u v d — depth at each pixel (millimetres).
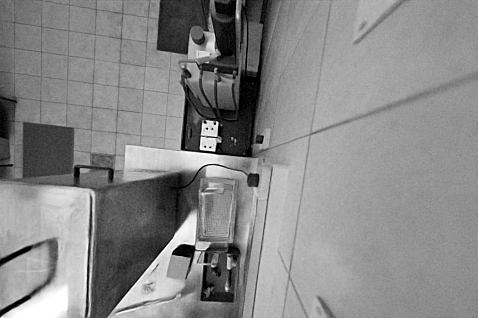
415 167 61
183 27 1233
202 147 816
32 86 1215
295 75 229
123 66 1238
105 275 216
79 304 188
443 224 51
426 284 53
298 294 143
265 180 220
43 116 1239
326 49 144
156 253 363
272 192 212
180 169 468
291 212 183
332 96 124
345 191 98
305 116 174
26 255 178
